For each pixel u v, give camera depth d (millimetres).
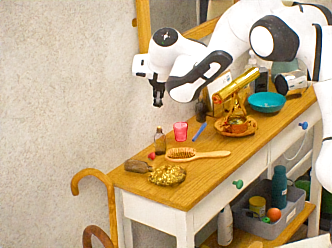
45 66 1626
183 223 1813
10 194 1629
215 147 2068
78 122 1785
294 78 2364
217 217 2676
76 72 1730
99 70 1809
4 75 1519
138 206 1922
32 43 1570
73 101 1747
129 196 1929
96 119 1849
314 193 2757
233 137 2127
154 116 2099
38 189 1712
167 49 1645
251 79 2093
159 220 1888
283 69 2481
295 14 1338
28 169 1662
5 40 1497
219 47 1504
